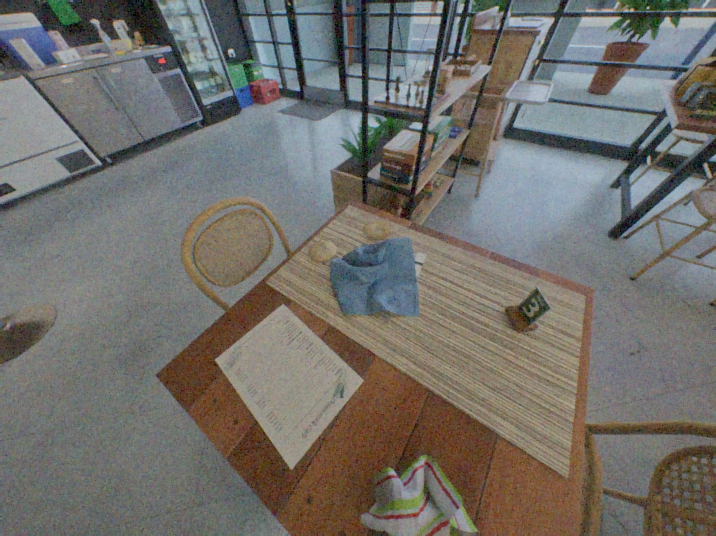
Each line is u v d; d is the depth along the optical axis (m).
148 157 2.964
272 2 4.185
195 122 3.675
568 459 0.411
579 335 0.547
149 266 1.777
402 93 1.165
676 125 1.239
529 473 0.404
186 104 3.170
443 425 0.453
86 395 1.219
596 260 1.621
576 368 0.503
